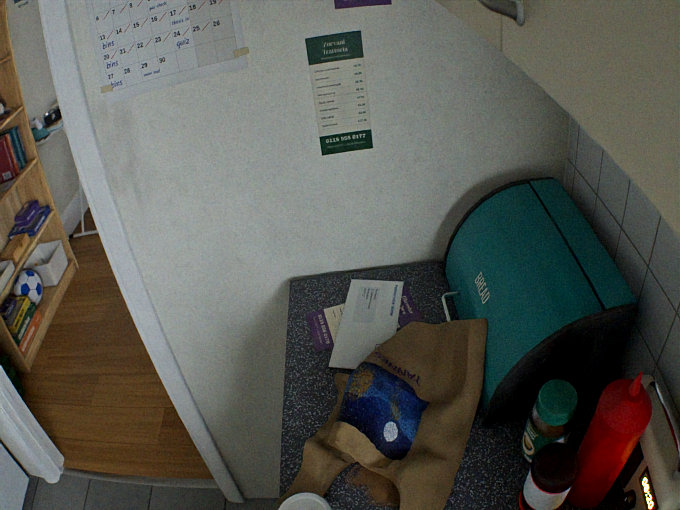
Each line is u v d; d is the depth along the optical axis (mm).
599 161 756
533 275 705
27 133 2292
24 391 2009
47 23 692
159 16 735
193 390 1247
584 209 845
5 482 1359
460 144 902
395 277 1001
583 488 531
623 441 451
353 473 670
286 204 957
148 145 869
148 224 964
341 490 650
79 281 2737
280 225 982
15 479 1441
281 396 1266
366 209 971
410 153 909
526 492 553
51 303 2462
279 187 936
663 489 423
